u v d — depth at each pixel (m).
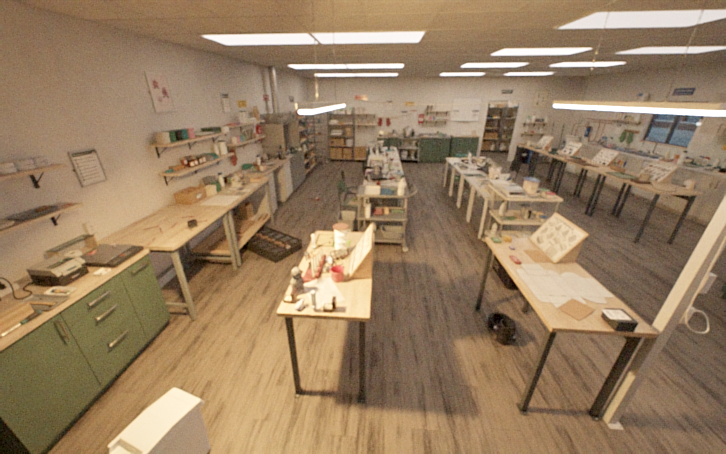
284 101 7.494
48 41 2.183
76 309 1.909
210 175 4.324
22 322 1.626
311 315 1.774
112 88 2.712
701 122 5.614
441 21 2.506
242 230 4.274
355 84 9.501
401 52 4.225
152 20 2.471
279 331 2.757
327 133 10.234
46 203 2.203
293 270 1.882
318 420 1.997
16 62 1.997
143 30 2.838
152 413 1.561
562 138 9.694
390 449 1.832
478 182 4.821
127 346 2.311
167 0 1.963
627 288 3.376
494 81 9.149
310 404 2.101
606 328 1.662
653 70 6.645
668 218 5.330
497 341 2.623
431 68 6.546
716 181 4.821
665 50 3.969
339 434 1.914
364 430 1.937
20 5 2.009
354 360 2.452
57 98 2.256
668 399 2.135
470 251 4.189
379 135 9.624
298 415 2.028
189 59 3.776
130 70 2.900
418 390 2.201
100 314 2.076
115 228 2.788
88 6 2.091
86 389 1.992
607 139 7.920
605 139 7.786
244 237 4.137
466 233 4.744
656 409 2.066
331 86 9.584
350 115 9.919
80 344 1.942
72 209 2.190
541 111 9.402
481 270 3.729
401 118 9.820
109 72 2.678
